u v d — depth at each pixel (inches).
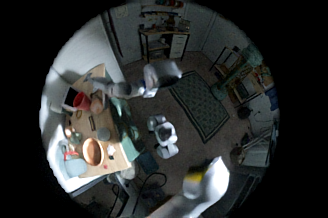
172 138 16.60
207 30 43.70
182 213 2.36
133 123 40.96
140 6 15.50
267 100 26.52
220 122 51.81
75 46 8.34
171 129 16.59
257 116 42.71
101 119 14.83
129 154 17.19
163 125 18.96
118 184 25.07
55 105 7.92
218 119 52.36
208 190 3.07
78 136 12.38
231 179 17.61
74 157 11.55
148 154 44.34
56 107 8.31
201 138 48.12
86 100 12.98
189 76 61.38
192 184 4.13
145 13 22.51
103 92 11.29
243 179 12.28
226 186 17.33
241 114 49.68
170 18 25.01
